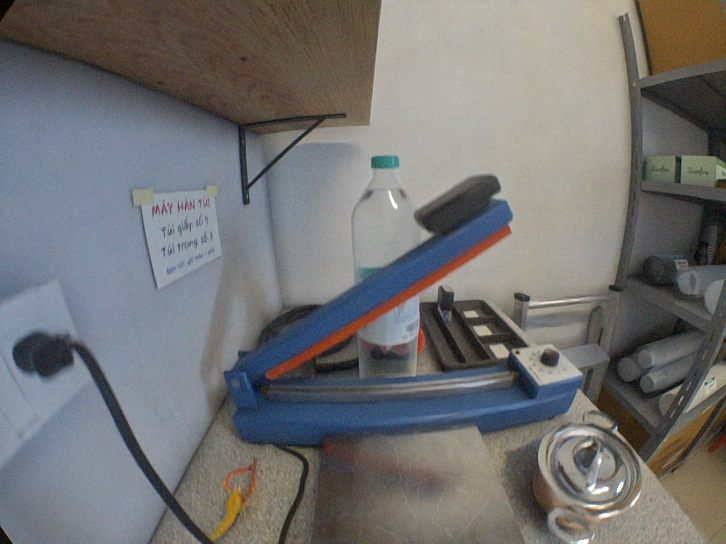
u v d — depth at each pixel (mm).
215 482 211
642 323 751
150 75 161
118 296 175
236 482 216
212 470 225
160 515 156
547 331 725
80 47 81
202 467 226
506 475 219
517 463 231
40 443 73
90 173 137
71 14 51
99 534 83
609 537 119
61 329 93
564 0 409
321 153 554
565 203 602
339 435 256
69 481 83
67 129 105
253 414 261
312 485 225
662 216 615
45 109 81
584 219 616
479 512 162
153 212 220
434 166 571
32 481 54
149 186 213
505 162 569
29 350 62
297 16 136
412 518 165
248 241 474
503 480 214
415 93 516
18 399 55
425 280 243
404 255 246
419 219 224
